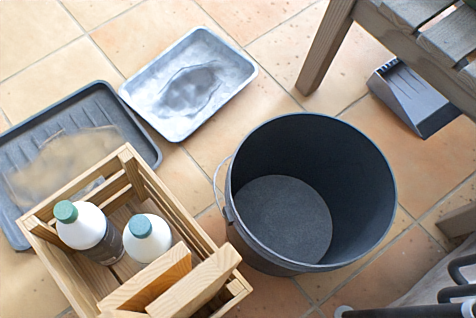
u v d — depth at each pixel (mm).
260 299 722
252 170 743
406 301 698
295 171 771
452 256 736
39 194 798
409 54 588
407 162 808
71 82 897
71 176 805
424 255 742
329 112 853
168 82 884
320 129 619
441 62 544
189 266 456
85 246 558
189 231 617
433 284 679
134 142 834
